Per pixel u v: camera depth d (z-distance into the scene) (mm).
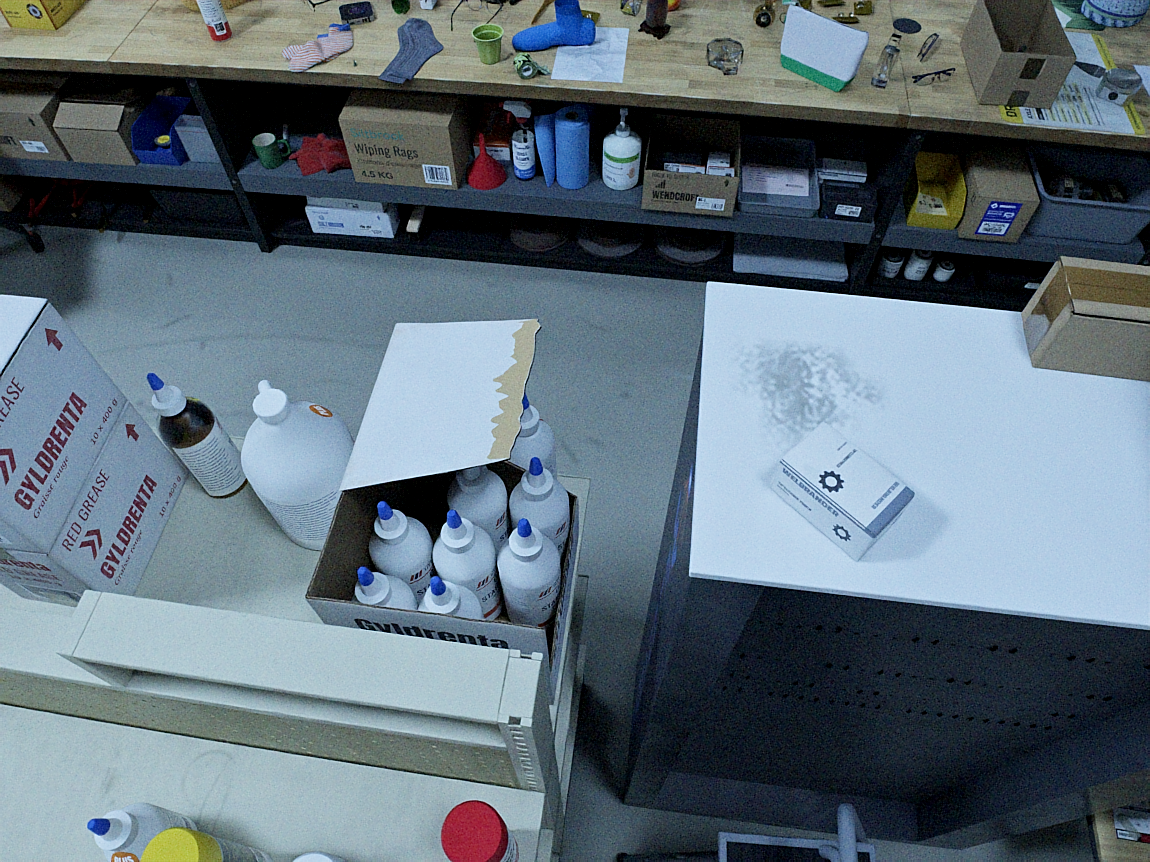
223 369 2731
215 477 1230
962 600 712
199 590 1201
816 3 2526
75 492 1040
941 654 1062
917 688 1190
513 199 2667
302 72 2347
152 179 2807
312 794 1039
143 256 3049
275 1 2573
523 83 2288
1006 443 805
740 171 2695
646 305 2872
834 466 726
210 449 1182
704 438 812
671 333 2798
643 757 1451
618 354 2747
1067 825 1905
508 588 1026
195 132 2822
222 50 2414
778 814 1893
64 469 1016
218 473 1226
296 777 1051
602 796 1963
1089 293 794
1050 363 847
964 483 779
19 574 1088
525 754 844
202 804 1032
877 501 706
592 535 2364
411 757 971
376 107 2515
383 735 877
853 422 821
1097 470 786
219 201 2918
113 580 1142
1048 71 2109
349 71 2336
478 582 1029
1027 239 2508
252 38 2449
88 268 3018
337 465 1100
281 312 2875
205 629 782
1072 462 791
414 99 2537
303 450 1067
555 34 2342
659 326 2816
